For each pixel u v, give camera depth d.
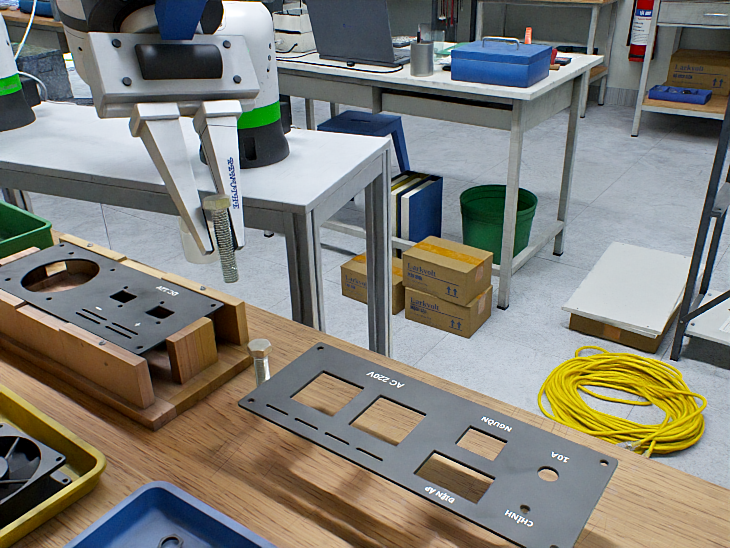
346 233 2.663
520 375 2.044
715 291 2.228
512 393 1.970
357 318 2.348
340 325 2.311
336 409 0.600
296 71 2.488
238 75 0.525
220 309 0.664
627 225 2.959
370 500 0.508
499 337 2.226
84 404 0.616
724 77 3.969
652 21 3.745
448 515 0.494
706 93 3.943
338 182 1.100
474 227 2.536
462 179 3.503
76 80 5.739
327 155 1.204
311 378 0.548
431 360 2.121
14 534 0.475
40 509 0.481
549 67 2.127
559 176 3.503
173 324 0.624
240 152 1.143
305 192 1.051
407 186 2.587
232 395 0.621
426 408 0.512
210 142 0.507
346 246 2.848
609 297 2.236
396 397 0.524
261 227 1.060
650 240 2.824
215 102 0.511
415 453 0.470
